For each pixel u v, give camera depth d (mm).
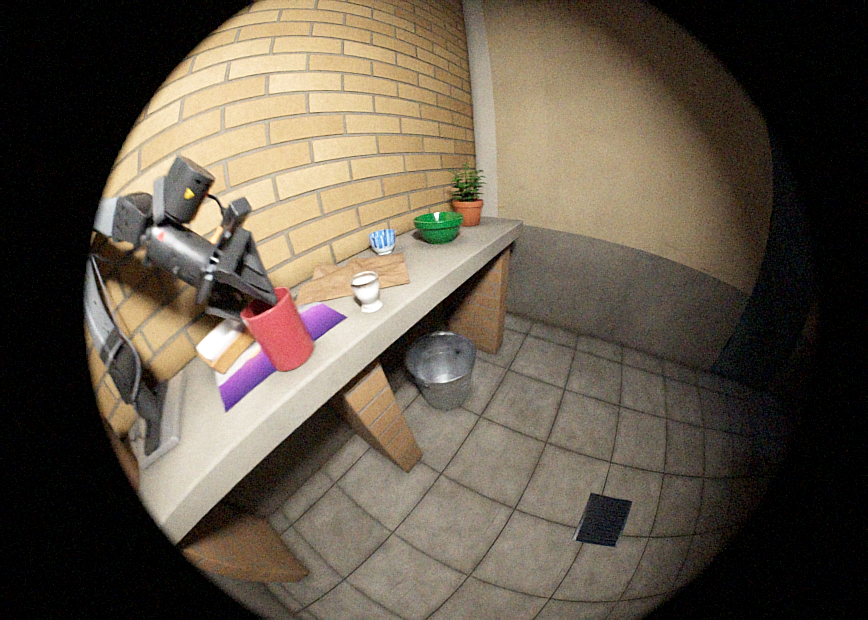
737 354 580
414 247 646
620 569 204
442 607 225
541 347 1199
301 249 492
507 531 477
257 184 330
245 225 343
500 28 480
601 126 632
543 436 775
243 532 208
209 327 311
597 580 205
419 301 430
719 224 479
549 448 726
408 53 449
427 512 558
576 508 496
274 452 486
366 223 648
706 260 607
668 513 305
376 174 611
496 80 723
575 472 618
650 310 927
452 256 565
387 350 897
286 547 316
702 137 325
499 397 962
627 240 852
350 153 507
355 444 782
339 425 740
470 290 1043
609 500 477
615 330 1111
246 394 221
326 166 465
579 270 1081
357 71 371
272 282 445
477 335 1174
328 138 432
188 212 110
